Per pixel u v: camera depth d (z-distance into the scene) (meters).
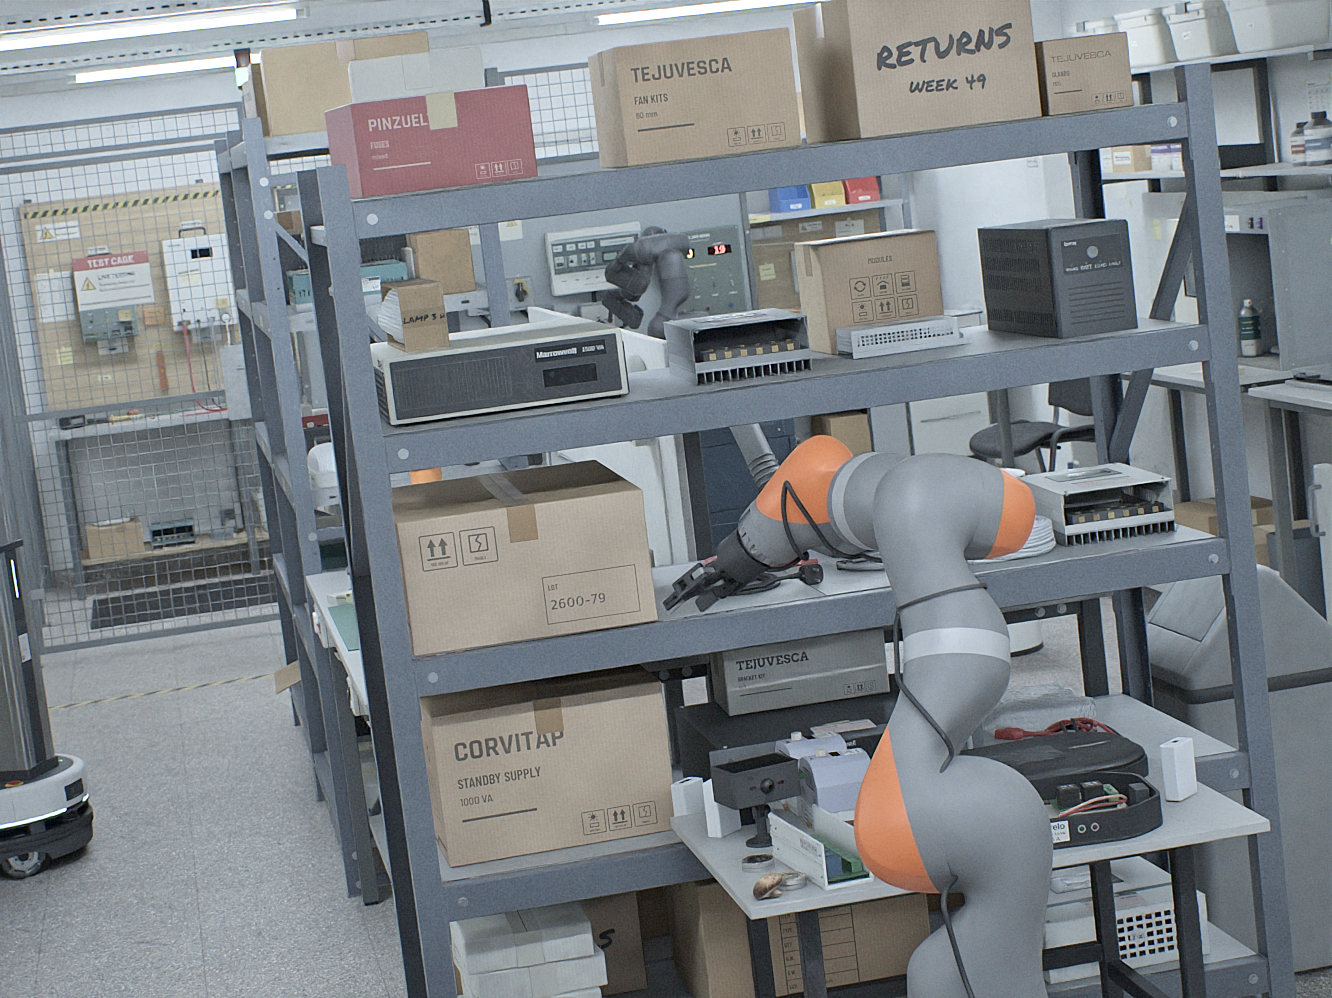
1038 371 4.597
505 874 4.529
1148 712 5.132
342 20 13.391
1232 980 4.778
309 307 6.940
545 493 4.603
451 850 4.600
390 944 6.554
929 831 3.360
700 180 4.455
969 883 3.373
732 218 11.471
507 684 4.771
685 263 10.571
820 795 4.285
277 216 8.861
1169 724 5.017
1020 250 4.820
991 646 3.452
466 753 4.589
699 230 11.358
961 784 3.369
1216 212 4.625
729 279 11.403
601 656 4.504
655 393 4.586
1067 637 9.265
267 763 8.772
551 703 4.610
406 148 4.551
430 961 4.497
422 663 4.449
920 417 12.493
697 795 4.644
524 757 4.610
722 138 4.563
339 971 6.381
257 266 7.958
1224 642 5.427
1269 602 5.440
